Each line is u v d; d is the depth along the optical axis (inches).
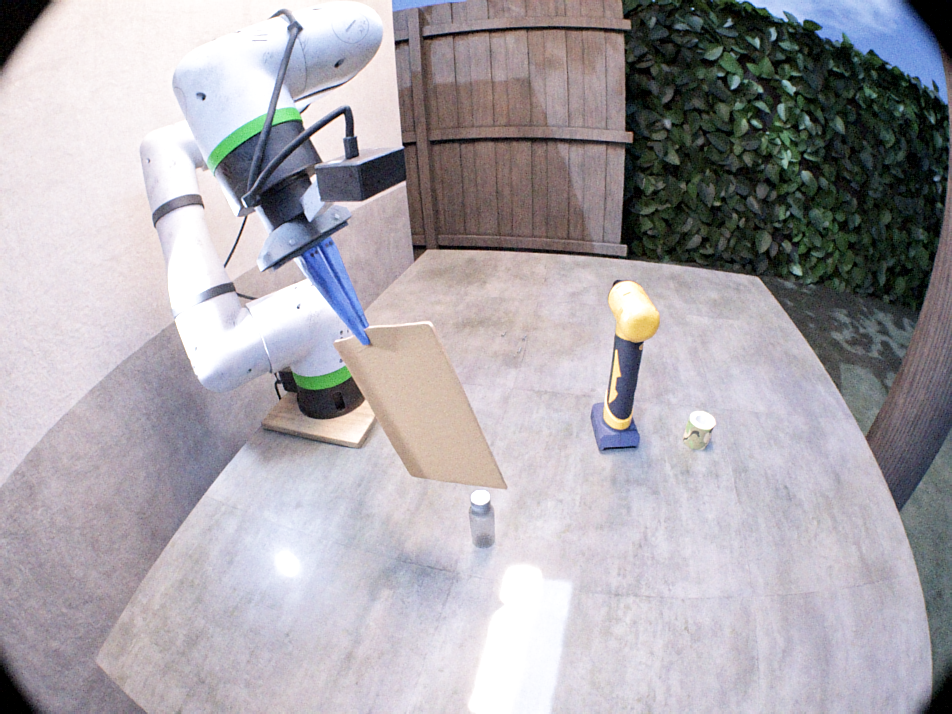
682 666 15.39
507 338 41.52
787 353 36.99
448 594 20.27
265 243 13.91
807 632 14.75
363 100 57.29
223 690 14.31
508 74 89.06
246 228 40.49
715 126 111.44
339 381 30.90
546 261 58.72
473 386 35.38
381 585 20.73
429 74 93.41
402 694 15.52
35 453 18.15
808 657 13.49
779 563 18.94
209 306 23.53
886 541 17.40
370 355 17.64
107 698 18.39
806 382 32.76
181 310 22.90
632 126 118.68
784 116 98.98
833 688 11.22
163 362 31.97
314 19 11.81
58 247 19.12
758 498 23.22
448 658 17.19
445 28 83.57
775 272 132.97
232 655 16.19
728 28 88.36
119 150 22.41
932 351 20.75
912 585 13.72
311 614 18.97
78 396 22.74
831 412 28.92
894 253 105.86
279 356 26.75
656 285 51.12
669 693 14.33
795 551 19.29
